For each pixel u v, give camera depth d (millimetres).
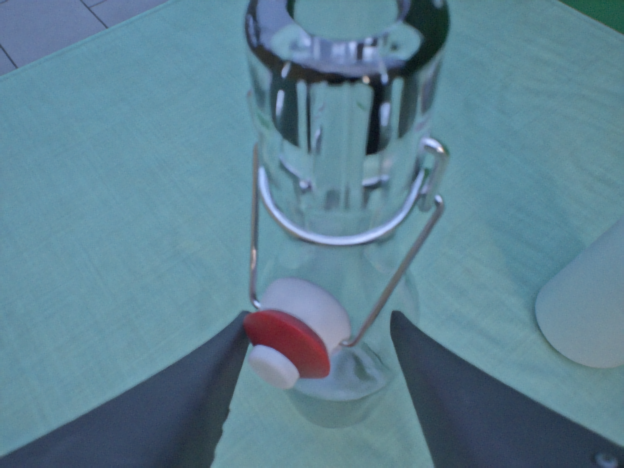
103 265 339
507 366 290
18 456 62
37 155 397
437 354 97
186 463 69
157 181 377
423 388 90
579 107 400
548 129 389
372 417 278
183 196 368
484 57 438
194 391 82
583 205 349
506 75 424
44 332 314
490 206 352
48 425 283
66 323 317
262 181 96
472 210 351
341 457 267
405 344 109
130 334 311
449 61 438
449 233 341
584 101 404
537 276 321
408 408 279
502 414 72
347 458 267
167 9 497
